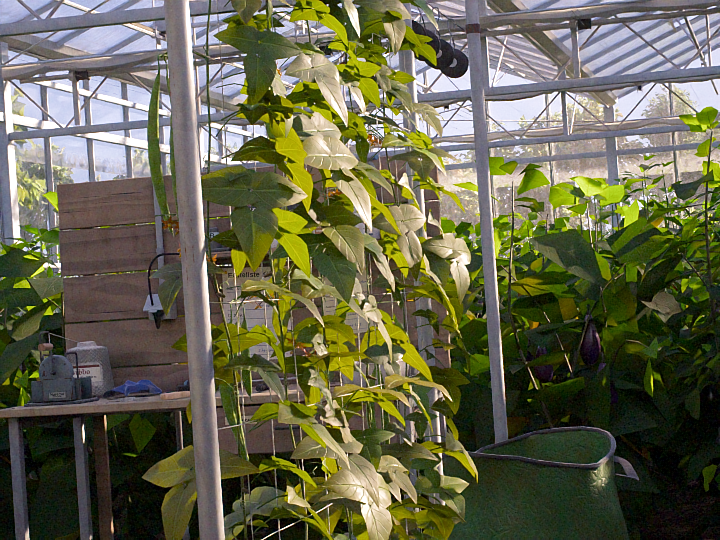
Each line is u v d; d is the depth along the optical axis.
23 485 5.156
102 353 5.496
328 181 2.890
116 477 6.116
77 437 5.609
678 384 5.914
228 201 2.429
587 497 4.218
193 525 6.592
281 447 4.941
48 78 11.668
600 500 4.234
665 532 7.274
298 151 2.518
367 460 3.035
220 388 2.773
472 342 5.795
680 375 5.780
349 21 3.312
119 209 5.620
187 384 5.480
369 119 3.619
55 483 6.129
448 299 3.431
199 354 2.373
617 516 4.272
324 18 2.907
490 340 4.712
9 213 11.806
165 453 6.215
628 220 6.042
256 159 2.599
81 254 5.649
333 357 2.821
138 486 6.211
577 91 14.840
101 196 5.634
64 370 5.189
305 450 2.734
